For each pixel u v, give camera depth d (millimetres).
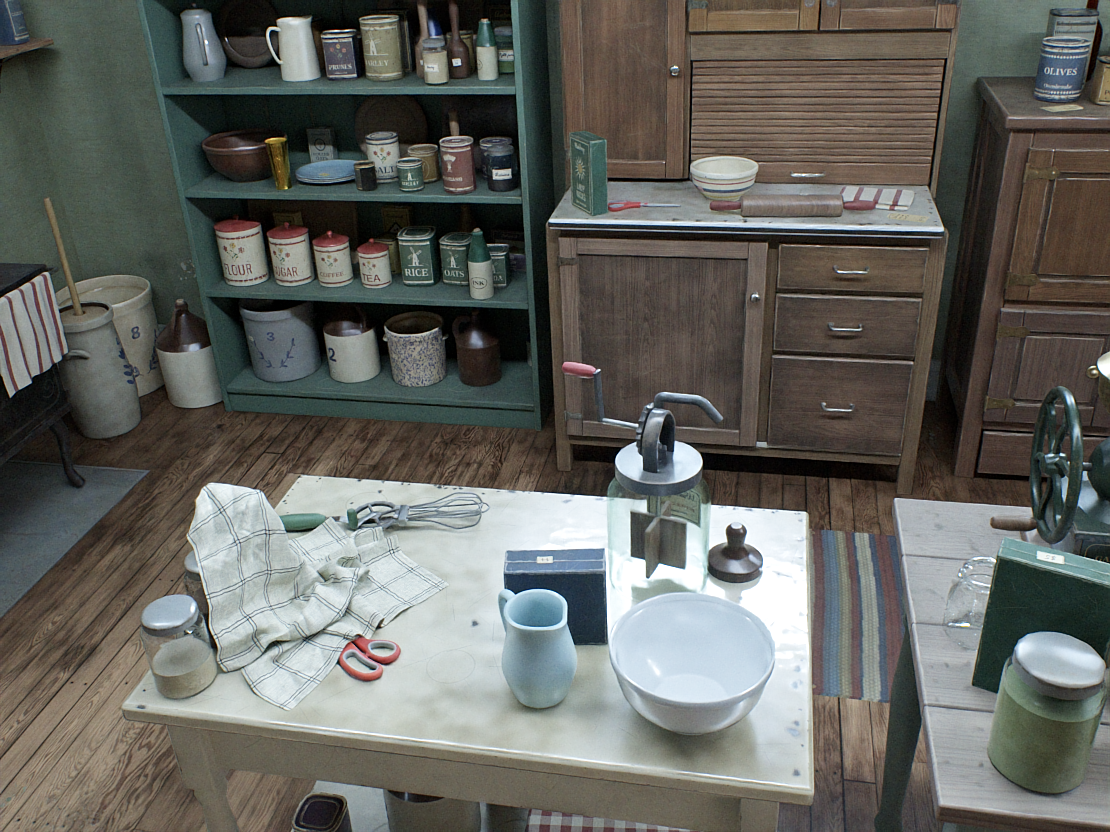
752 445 3075
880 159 2932
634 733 1281
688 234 2828
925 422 3447
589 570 1367
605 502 1732
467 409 3530
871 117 2883
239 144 3504
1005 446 3053
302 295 3435
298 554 1508
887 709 2331
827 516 2998
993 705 1270
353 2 3291
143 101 3633
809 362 2917
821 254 2764
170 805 2178
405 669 1398
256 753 1427
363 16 3305
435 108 3402
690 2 2807
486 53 3028
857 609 2627
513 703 1334
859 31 2780
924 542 1565
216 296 3502
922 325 2821
